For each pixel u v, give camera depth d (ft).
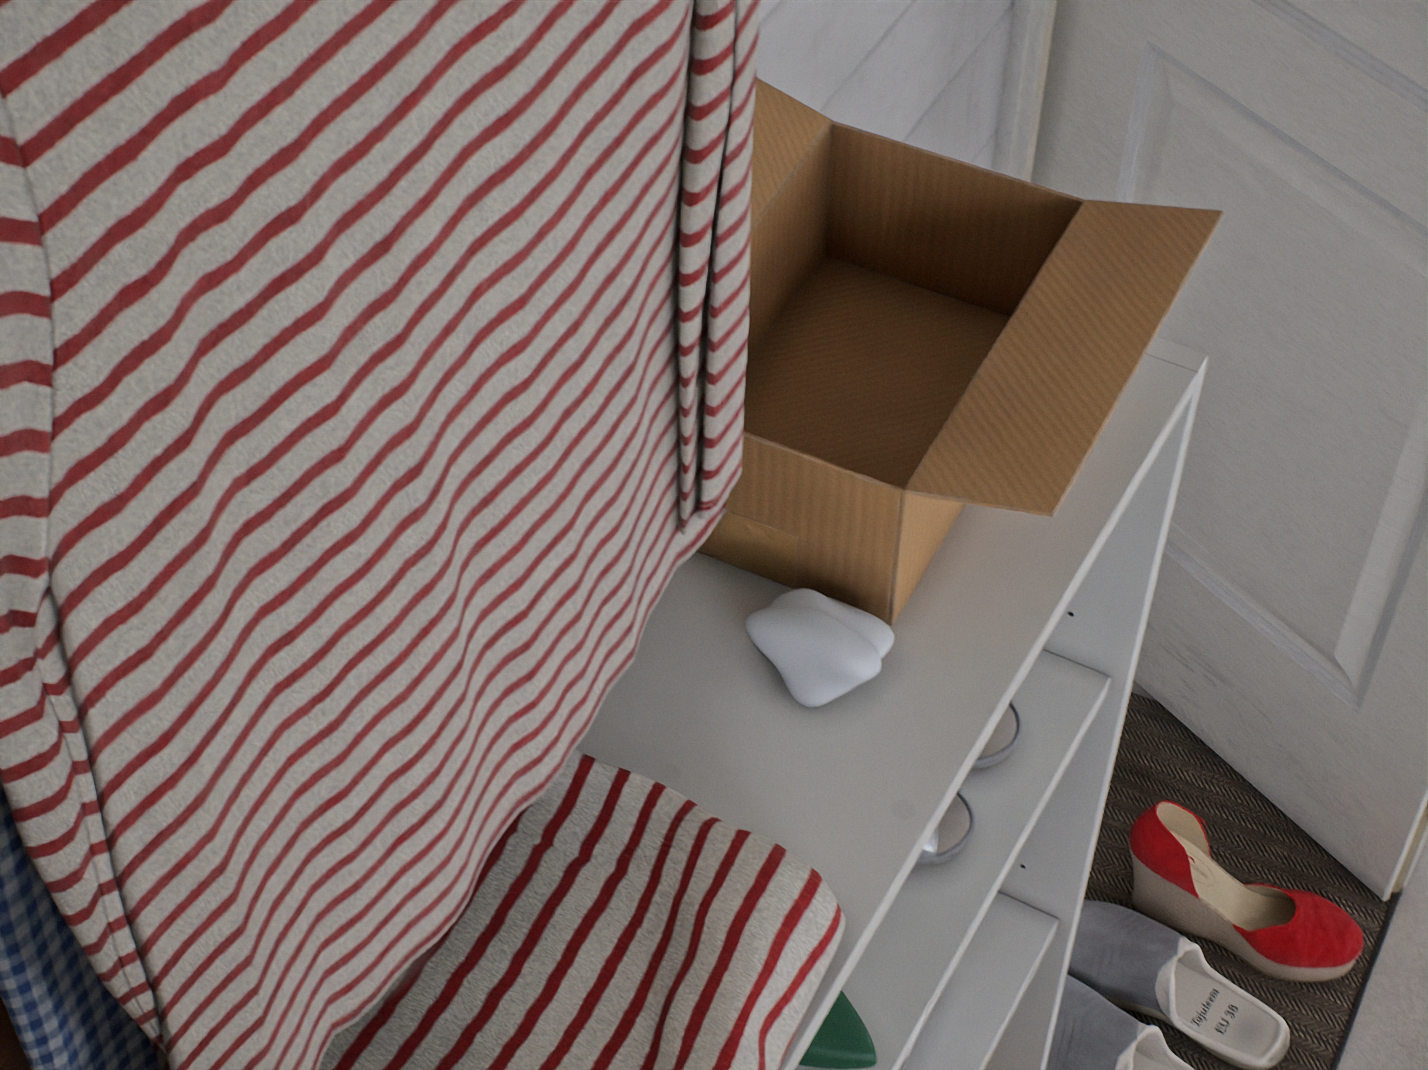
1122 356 4.147
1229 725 7.982
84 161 2.019
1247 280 6.856
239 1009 2.938
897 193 4.741
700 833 3.797
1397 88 6.048
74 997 2.802
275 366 2.439
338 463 2.624
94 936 2.552
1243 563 7.503
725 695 4.167
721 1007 3.577
